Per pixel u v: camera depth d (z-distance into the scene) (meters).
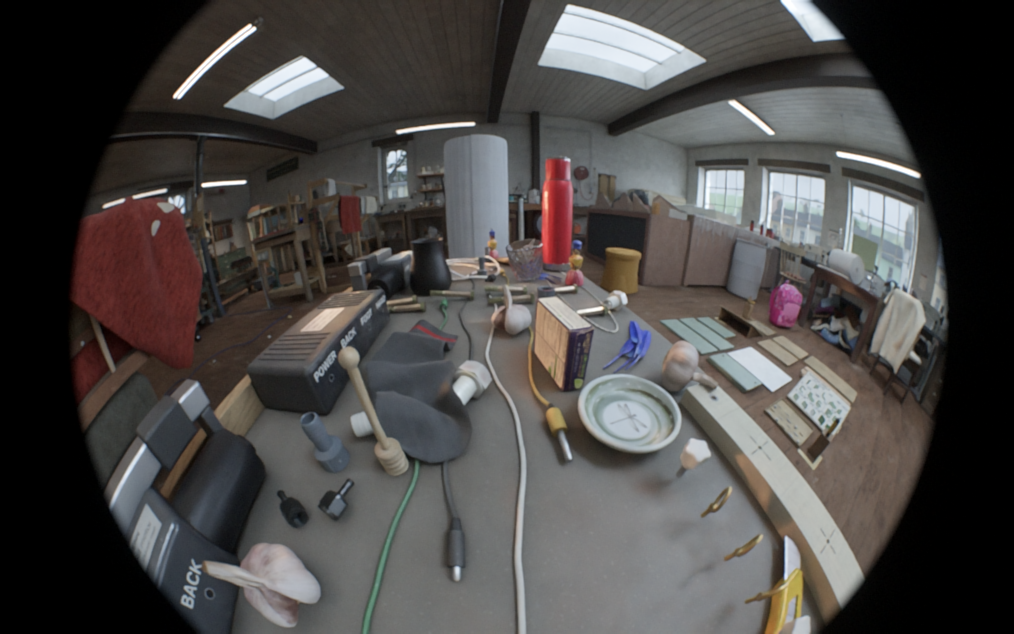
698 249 2.326
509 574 0.095
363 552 0.095
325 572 0.073
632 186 5.014
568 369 0.235
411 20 1.081
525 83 2.801
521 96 3.306
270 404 0.188
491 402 0.237
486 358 0.301
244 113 1.280
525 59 2.084
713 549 0.079
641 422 0.191
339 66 1.478
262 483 0.113
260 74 0.817
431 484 0.153
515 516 0.132
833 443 0.372
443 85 2.715
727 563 0.065
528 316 0.352
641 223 2.343
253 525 0.076
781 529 0.059
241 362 1.117
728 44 0.675
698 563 0.075
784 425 0.614
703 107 2.250
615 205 2.811
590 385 0.221
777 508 0.073
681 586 0.065
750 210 3.263
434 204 4.819
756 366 1.038
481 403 0.235
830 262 1.185
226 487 0.067
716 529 0.091
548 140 4.441
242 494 0.078
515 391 0.251
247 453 0.100
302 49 0.861
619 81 2.342
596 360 0.298
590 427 0.176
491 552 0.109
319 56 1.120
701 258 2.381
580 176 4.728
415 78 2.341
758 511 0.086
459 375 0.235
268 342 1.397
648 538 0.104
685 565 0.078
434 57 1.886
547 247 0.675
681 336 1.422
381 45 1.371
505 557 0.106
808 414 0.584
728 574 0.057
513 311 0.342
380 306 0.366
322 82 1.866
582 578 0.089
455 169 1.918
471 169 1.882
